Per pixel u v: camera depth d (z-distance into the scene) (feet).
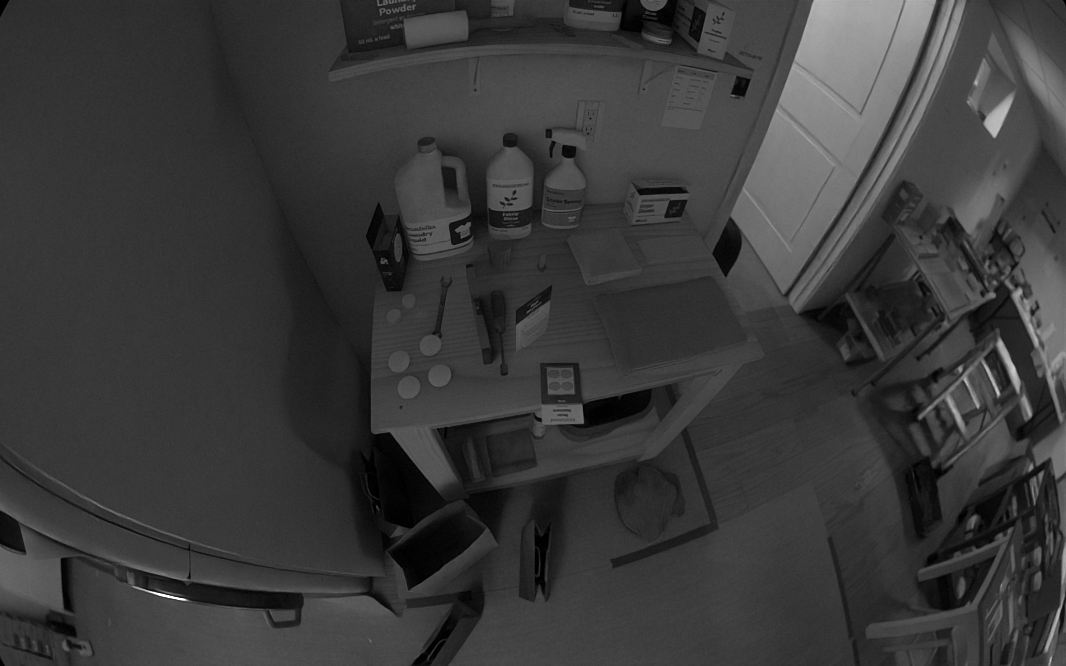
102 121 0.653
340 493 3.261
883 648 2.978
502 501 4.536
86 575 2.414
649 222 3.360
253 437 1.986
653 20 1.930
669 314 2.767
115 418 0.840
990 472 3.976
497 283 2.916
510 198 2.814
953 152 3.241
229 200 1.884
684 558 4.193
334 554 2.767
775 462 4.877
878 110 3.424
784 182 5.926
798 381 5.630
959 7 1.209
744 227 7.389
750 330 2.822
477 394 2.432
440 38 1.572
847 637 3.288
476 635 3.641
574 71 2.421
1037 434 3.875
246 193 2.105
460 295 2.840
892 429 5.129
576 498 4.600
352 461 3.785
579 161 3.099
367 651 3.370
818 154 4.926
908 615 3.190
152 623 2.639
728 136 3.069
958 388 5.666
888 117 3.292
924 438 4.991
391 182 2.854
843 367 5.828
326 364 3.510
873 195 4.109
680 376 2.584
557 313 2.797
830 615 3.543
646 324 2.707
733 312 2.907
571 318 2.781
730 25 1.699
